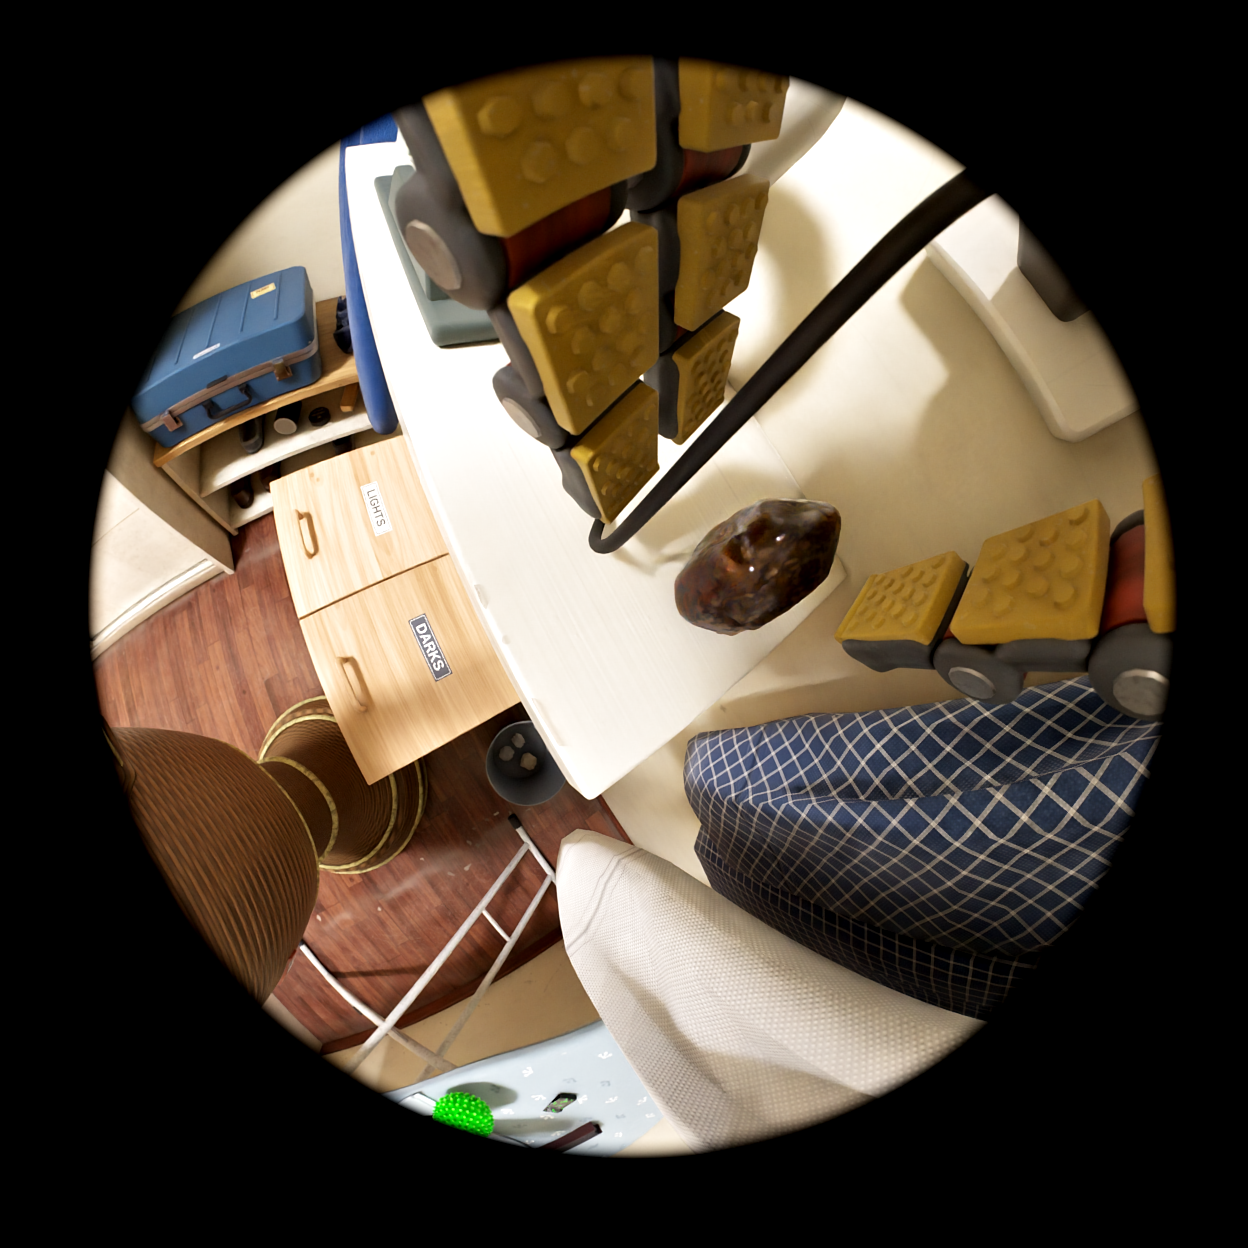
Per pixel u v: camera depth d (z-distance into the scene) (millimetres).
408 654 518
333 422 833
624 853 124
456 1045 485
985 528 102
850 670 187
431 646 539
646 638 103
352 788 625
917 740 90
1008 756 64
